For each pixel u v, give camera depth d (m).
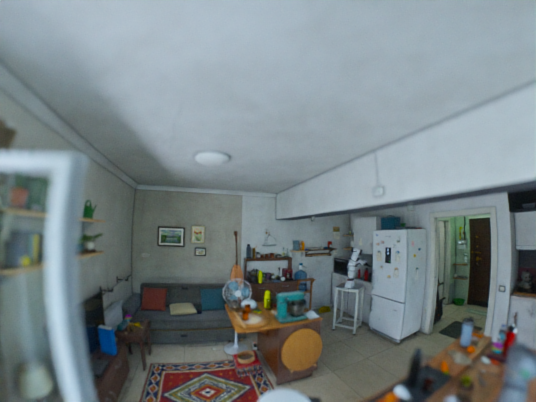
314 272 4.392
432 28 0.509
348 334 3.019
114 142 1.623
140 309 2.848
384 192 1.690
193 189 3.742
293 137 1.661
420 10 0.454
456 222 3.862
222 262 3.802
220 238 3.841
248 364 2.088
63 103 0.935
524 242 1.626
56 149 1.170
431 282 2.680
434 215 2.763
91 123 1.240
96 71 0.756
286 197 3.786
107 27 0.536
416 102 0.999
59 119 1.075
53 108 0.955
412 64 0.722
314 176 2.863
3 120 0.545
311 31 0.647
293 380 1.948
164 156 2.077
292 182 3.261
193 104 1.174
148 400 1.419
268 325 1.995
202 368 2.114
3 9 0.304
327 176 2.574
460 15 0.415
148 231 3.431
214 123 1.431
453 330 2.441
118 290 2.573
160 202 3.555
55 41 0.513
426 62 0.686
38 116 0.896
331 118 1.322
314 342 2.031
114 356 1.457
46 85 0.741
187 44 0.705
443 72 0.712
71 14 0.430
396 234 2.811
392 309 2.685
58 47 0.547
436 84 0.807
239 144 1.825
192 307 2.992
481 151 0.884
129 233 3.198
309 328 2.079
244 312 2.143
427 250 2.846
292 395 1.051
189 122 1.398
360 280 3.632
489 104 0.796
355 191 2.067
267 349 2.263
